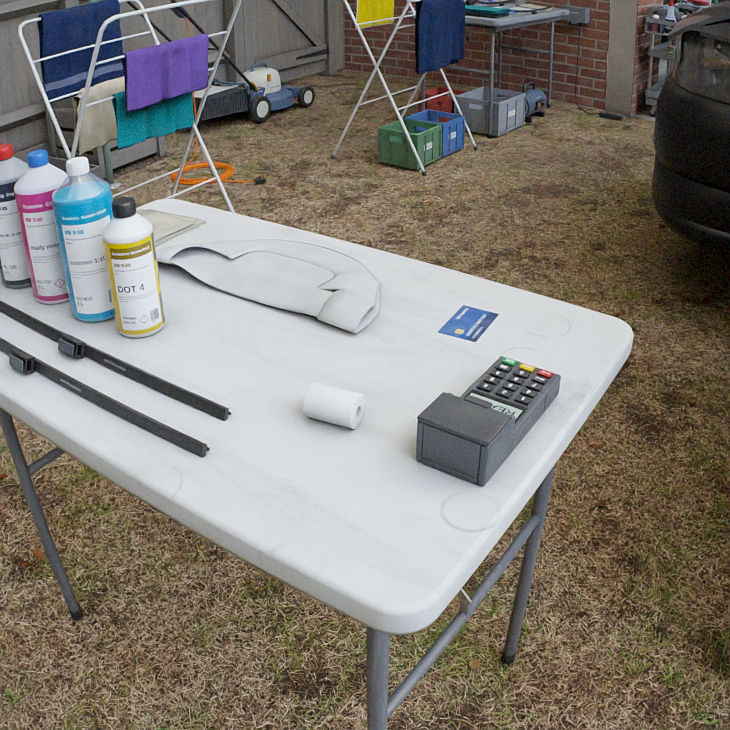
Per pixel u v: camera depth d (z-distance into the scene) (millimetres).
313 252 1234
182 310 1088
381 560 678
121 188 3832
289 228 1337
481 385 857
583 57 5131
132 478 785
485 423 754
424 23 3542
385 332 1025
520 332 1020
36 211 1034
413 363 959
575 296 2710
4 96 3884
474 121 4508
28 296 1143
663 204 2439
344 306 1033
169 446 823
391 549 690
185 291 1139
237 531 712
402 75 6084
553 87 5380
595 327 1028
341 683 1376
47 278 1089
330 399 835
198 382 930
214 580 1610
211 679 1379
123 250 952
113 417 868
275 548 692
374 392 907
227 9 5031
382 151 3974
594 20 4942
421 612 631
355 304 1034
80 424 856
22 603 1522
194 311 1085
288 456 808
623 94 5080
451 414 769
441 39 3709
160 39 4699
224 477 779
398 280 1156
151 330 1021
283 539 702
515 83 5549
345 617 1523
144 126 2474
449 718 1297
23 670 1362
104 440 831
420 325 1039
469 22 4097
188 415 872
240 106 4926
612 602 1516
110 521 1762
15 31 3780
